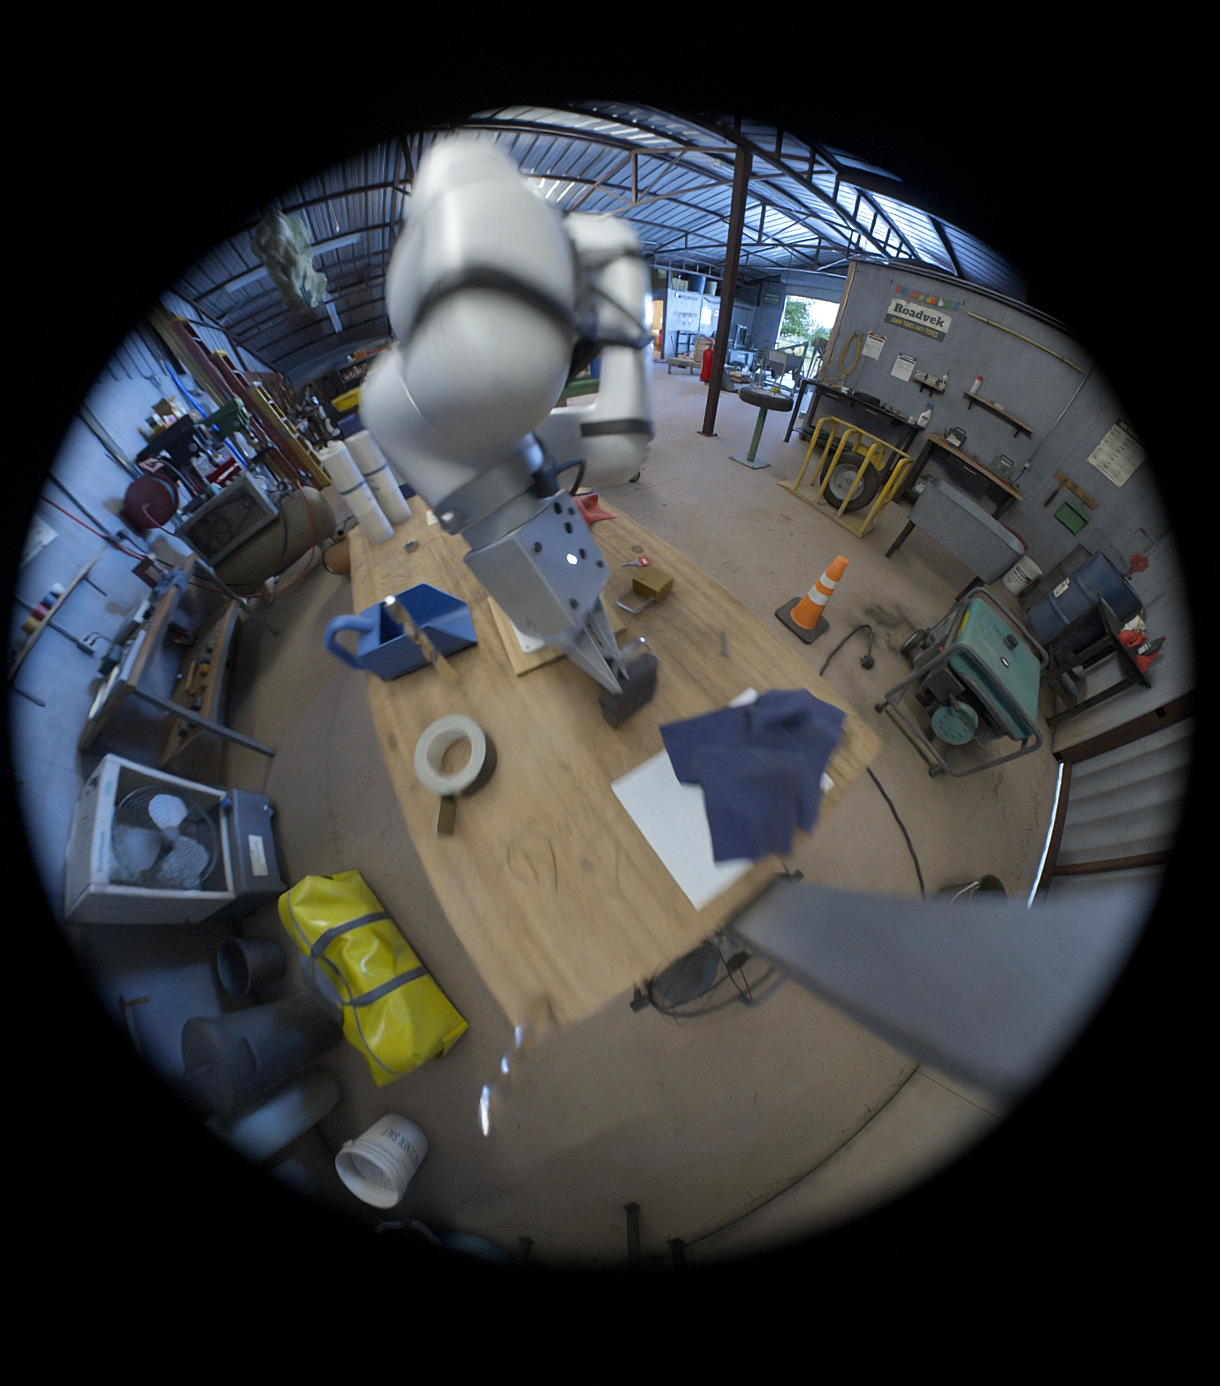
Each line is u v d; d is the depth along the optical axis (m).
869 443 2.520
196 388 1.204
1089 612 0.793
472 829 0.330
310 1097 0.376
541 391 0.094
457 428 0.099
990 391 1.065
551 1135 0.505
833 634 1.497
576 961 0.259
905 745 1.167
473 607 0.496
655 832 0.323
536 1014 0.205
